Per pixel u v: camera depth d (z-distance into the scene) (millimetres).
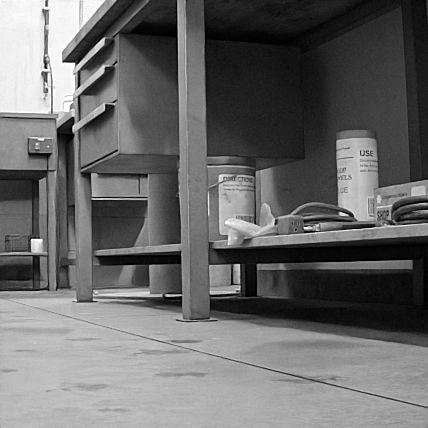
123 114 2511
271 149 2675
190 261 1911
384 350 1209
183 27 1945
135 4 2341
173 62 2577
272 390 866
